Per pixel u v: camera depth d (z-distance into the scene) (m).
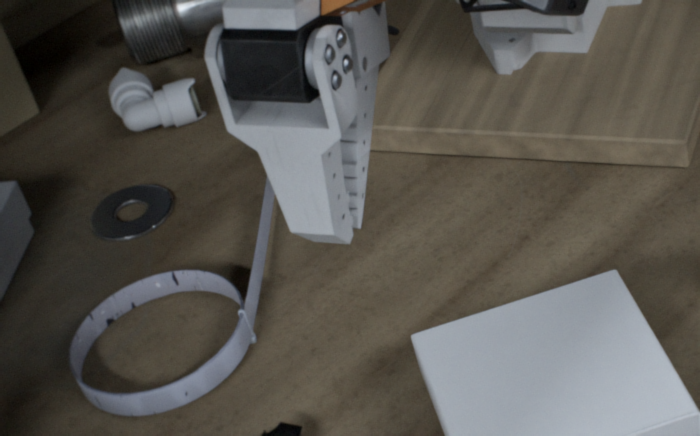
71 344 0.654
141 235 0.728
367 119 0.526
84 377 0.656
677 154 0.694
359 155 0.524
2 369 0.669
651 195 0.689
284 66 0.466
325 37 0.463
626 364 0.561
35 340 0.681
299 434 0.592
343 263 0.687
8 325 0.693
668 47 0.751
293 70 0.465
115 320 0.683
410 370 0.625
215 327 0.667
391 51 0.824
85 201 0.761
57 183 0.778
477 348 0.581
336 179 0.505
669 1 0.785
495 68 0.759
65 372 0.660
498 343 0.581
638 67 0.741
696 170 0.698
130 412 0.627
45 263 0.726
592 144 0.705
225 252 0.709
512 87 0.746
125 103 0.792
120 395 0.620
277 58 0.465
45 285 0.712
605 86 0.733
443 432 0.595
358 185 0.528
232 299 0.681
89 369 0.659
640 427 0.535
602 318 0.582
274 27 0.464
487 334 0.586
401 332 0.644
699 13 0.771
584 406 0.547
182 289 0.687
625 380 0.554
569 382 0.558
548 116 0.721
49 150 0.804
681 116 0.704
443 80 0.761
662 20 0.771
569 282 0.652
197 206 0.741
